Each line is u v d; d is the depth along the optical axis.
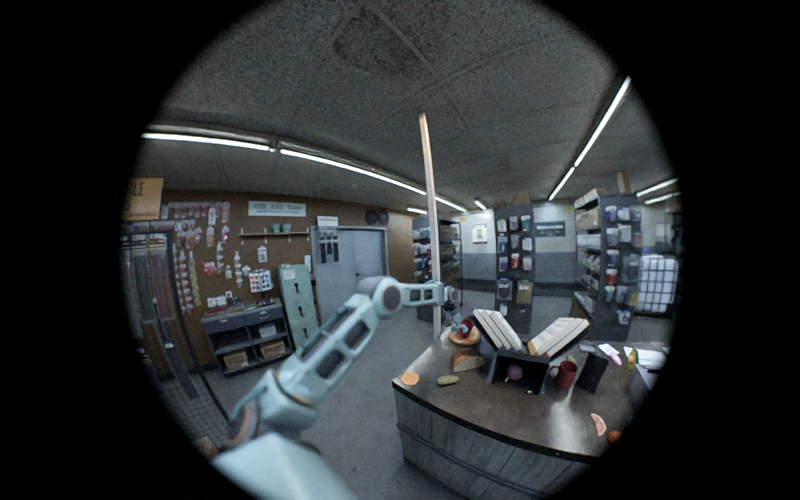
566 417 0.243
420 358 0.779
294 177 1.732
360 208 3.468
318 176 1.847
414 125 1.106
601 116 0.492
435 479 0.467
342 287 3.205
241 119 0.622
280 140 0.944
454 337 0.893
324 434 0.835
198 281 1.196
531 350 0.493
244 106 0.540
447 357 0.761
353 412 1.121
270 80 0.461
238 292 1.641
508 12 0.203
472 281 4.751
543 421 0.272
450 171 2.045
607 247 1.153
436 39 0.402
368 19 0.298
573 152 1.109
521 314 1.977
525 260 1.864
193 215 1.141
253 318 1.506
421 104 0.872
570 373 0.348
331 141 1.196
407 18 0.303
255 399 0.141
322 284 2.863
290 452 0.077
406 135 1.240
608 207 1.059
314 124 0.933
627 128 0.459
